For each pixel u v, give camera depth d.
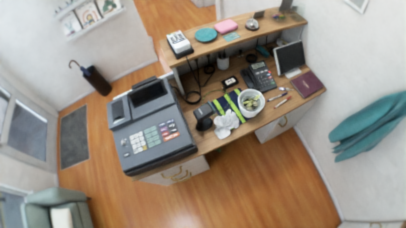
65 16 1.197
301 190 1.290
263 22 0.877
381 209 0.543
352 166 0.872
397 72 0.399
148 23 2.869
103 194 1.477
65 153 1.766
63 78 1.764
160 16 2.937
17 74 1.261
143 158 0.769
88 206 1.409
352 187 0.884
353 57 0.659
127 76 2.241
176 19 2.793
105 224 1.308
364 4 0.429
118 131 0.827
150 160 0.766
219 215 1.302
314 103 1.164
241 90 1.026
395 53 0.378
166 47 0.853
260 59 1.138
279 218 1.202
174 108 0.854
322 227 1.054
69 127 1.957
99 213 1.370
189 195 1.423
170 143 0.789
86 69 1.658
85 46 1.613
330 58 0.839
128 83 2.172
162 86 0.841
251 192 1.367
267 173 1.429
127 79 2.212
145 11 3.162
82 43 1.562
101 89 1.991
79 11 1.240
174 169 0.982
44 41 1.249
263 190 1.358
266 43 1.212
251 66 1.035
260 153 1.532
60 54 1.496
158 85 0.832
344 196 0.989
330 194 1.190
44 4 0.956
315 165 1.373
